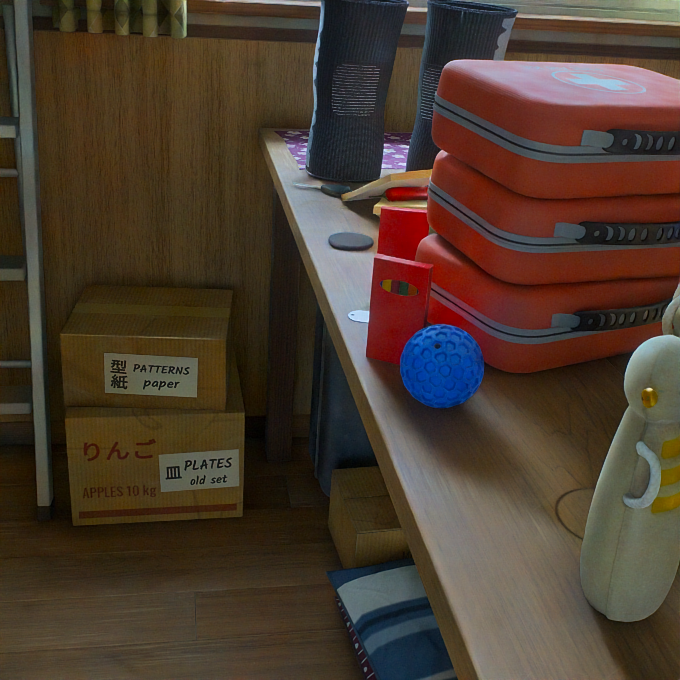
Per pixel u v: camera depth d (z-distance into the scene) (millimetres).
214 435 1698
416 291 784
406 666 1288
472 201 803
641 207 783
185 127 1747
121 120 1722
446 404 722
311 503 1846
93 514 1724
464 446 689
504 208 760
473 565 558
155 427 1668
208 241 1852
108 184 1770
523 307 775
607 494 489
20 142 1567
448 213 846
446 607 531
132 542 1694
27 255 1609
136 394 1663
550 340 793
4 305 1840
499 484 644
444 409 742
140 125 1732
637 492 476
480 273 814
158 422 1665
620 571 489
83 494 1701
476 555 567
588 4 1855
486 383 791
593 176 742
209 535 1728
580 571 524
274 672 1420
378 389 767
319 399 1795
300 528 1766
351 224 1201
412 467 657
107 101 1704
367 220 1223
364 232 1172
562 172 726
